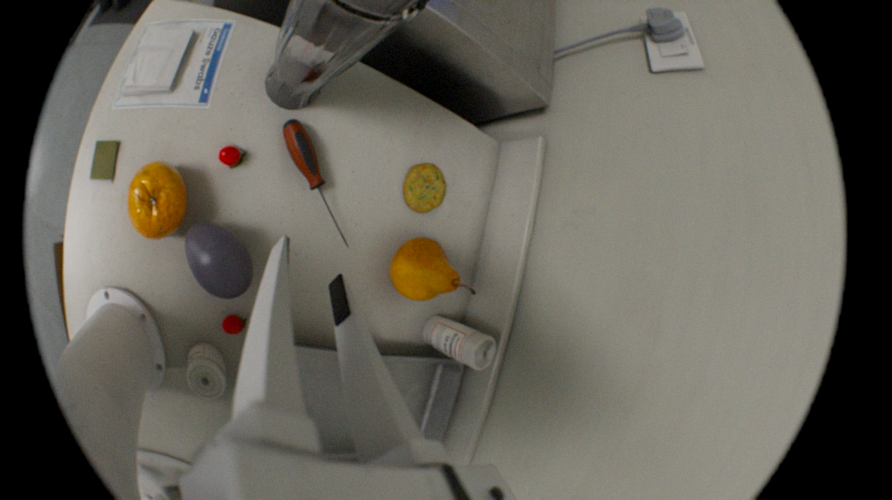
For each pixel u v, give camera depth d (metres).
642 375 0.256
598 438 0.267
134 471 0.051
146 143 0.192
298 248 0.309
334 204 0.331
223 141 0.250
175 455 0.191
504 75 0.364
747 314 0.172
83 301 0.134
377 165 0.360
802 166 0.108
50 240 0.312
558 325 0.359
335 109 0.321
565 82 0.427
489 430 0.389
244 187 0.269
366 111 0.345
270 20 0.300
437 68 0.385
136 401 0.114
